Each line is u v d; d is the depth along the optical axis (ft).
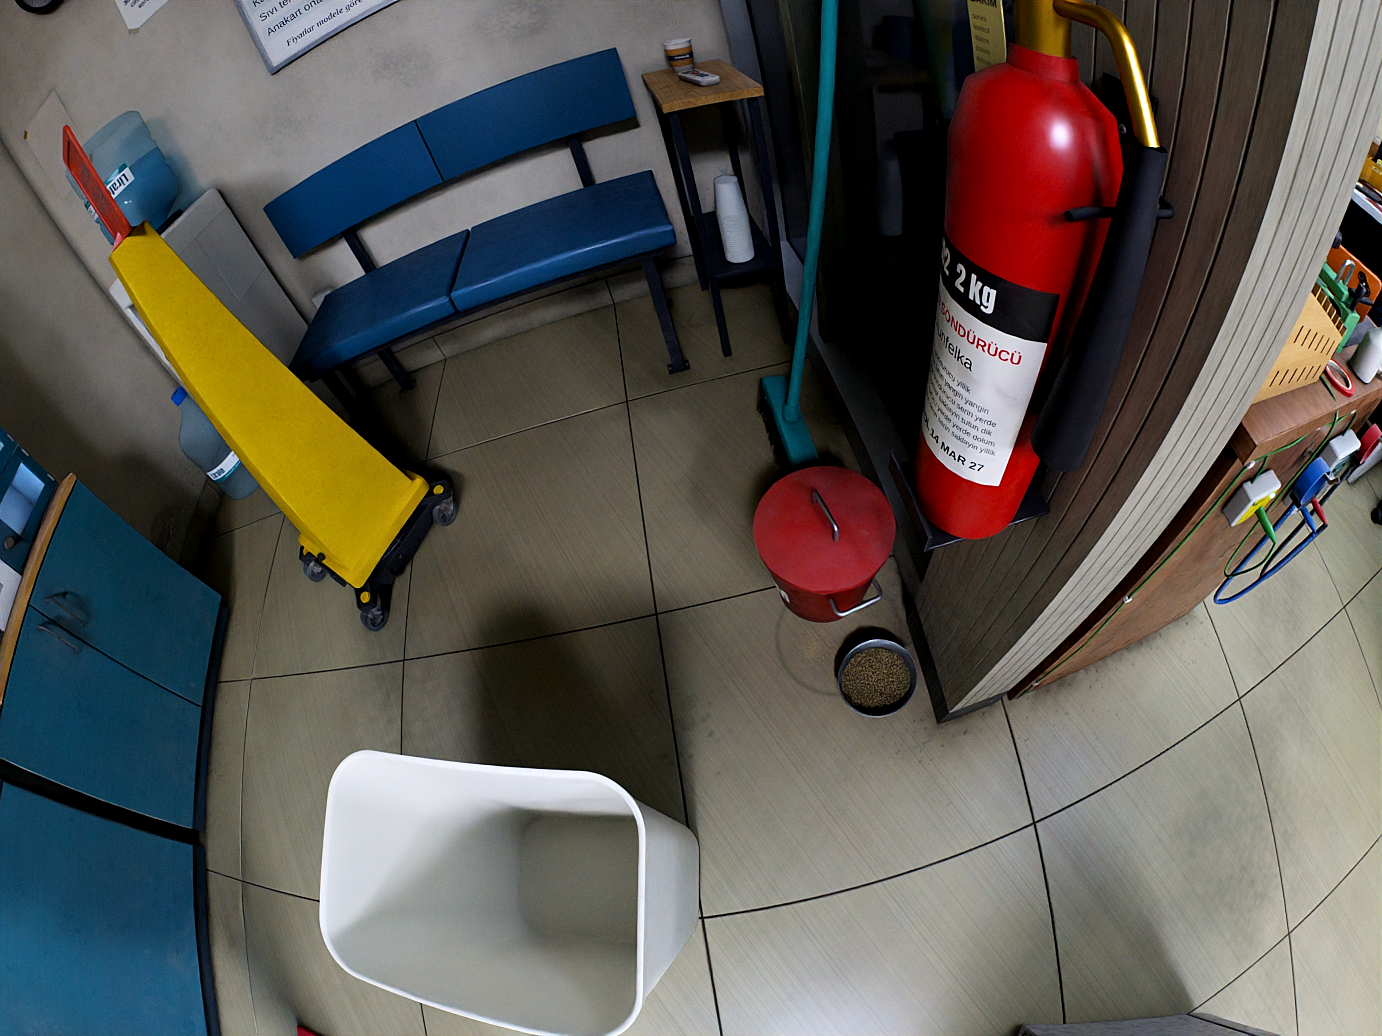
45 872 1.336
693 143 4.357
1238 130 0.331
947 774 2.651
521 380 5.327
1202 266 0.549
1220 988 1.038
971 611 2.144
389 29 2.923
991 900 2.134
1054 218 0.621
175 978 1.899
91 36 1.542
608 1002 1.436
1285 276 0.441
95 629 2.692
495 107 3.529
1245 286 0.474
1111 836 2.059
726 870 2.660
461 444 5.024
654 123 4.155
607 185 4.273
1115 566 1.330
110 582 2.975
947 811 2.529
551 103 3.591
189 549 5.060
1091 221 0.598
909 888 2.337
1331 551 2.156
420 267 4.258
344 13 2.643
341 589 4.414
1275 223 0.365
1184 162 0.482
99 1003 1.102
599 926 2.526
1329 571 2.097
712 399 4.611
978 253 0.782
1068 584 1.339
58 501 2.496
